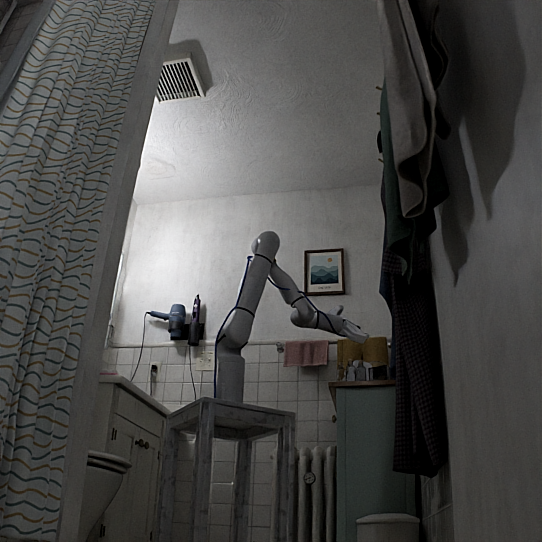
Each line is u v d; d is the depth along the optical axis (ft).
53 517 3.392
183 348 9.946
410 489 5.859
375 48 7.849
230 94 8.850
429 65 2.571
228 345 6.136
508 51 1.643
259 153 10.183
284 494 5.136
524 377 1.744
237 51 8.028
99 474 4.929
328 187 11.040
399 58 2.482
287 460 5.314
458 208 2.896
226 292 10.342
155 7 6.362
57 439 3.659
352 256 10.203
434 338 4.316
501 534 2.021
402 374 4.421
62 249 4.059
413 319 4.299
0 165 3.527
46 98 3.769
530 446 1.664
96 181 4.547
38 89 3.798
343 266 10.071
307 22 7.494
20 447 3.304
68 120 4.238
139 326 10.343
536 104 1.437
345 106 8.991
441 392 3.966
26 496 3.337
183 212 11.469
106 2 5.025
